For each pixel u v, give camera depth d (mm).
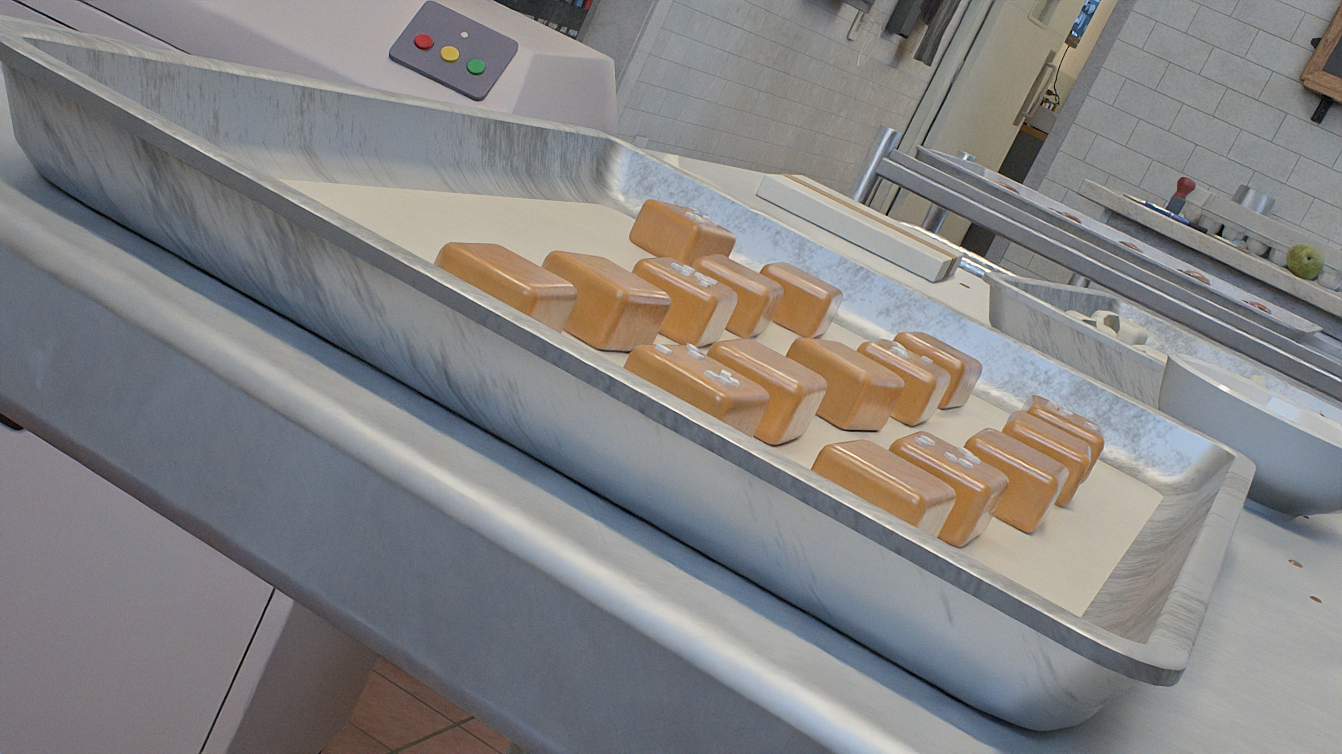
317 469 319
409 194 506
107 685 1517
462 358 334
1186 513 541
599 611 300
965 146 7848
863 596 314
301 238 340
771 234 647
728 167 1032
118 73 395
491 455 331
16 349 341
